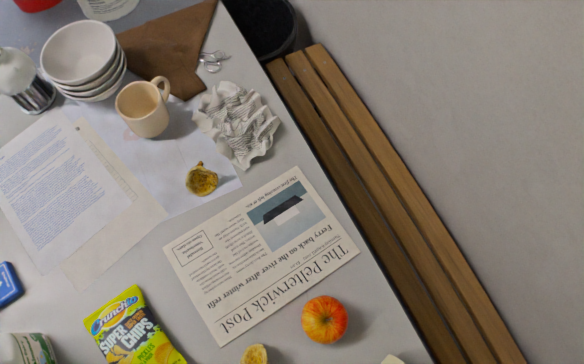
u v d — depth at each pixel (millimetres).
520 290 814
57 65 677
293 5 1318
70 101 752
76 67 702
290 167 704
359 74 1107
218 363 579
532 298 783
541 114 580
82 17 1795
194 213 669
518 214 729
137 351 544
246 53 800
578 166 551
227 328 594
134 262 635
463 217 921
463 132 789
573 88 505
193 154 711
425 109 882
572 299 666
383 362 542
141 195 679
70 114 741
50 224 655
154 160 705
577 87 498
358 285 627
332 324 549
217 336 590
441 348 862
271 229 656
